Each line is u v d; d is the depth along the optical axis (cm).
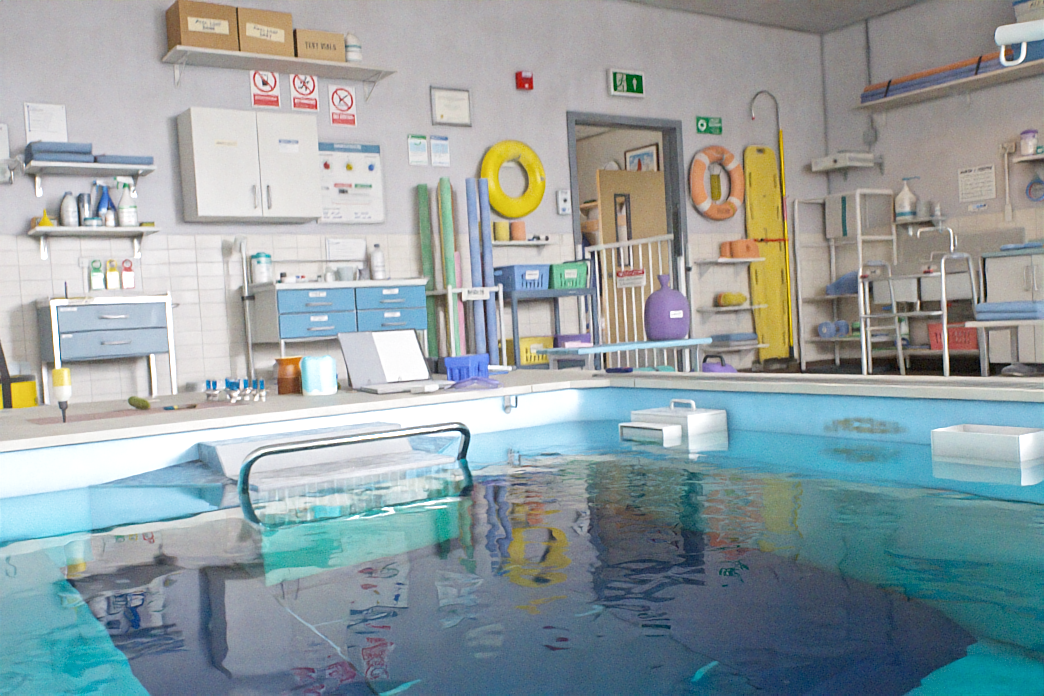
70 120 537.7
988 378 244.7
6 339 519.6
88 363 542.2
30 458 238.0
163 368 564.7
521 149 687.2
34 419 295.1
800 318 862.4
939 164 803.7
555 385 324.8
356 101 632.9
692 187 788.5
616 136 1125.1
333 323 561.9
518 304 702.7
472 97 681.9
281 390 341.9
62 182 535.3
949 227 800.0
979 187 776.6
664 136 799.0
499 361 680.6
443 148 668.2
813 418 260.2
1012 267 697.8
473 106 682.4
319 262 618.1
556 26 722.5
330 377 330.6
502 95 695.9
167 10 558.5
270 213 572.5
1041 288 682.2
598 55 744.6
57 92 534.0
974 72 746.2
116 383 550.4
